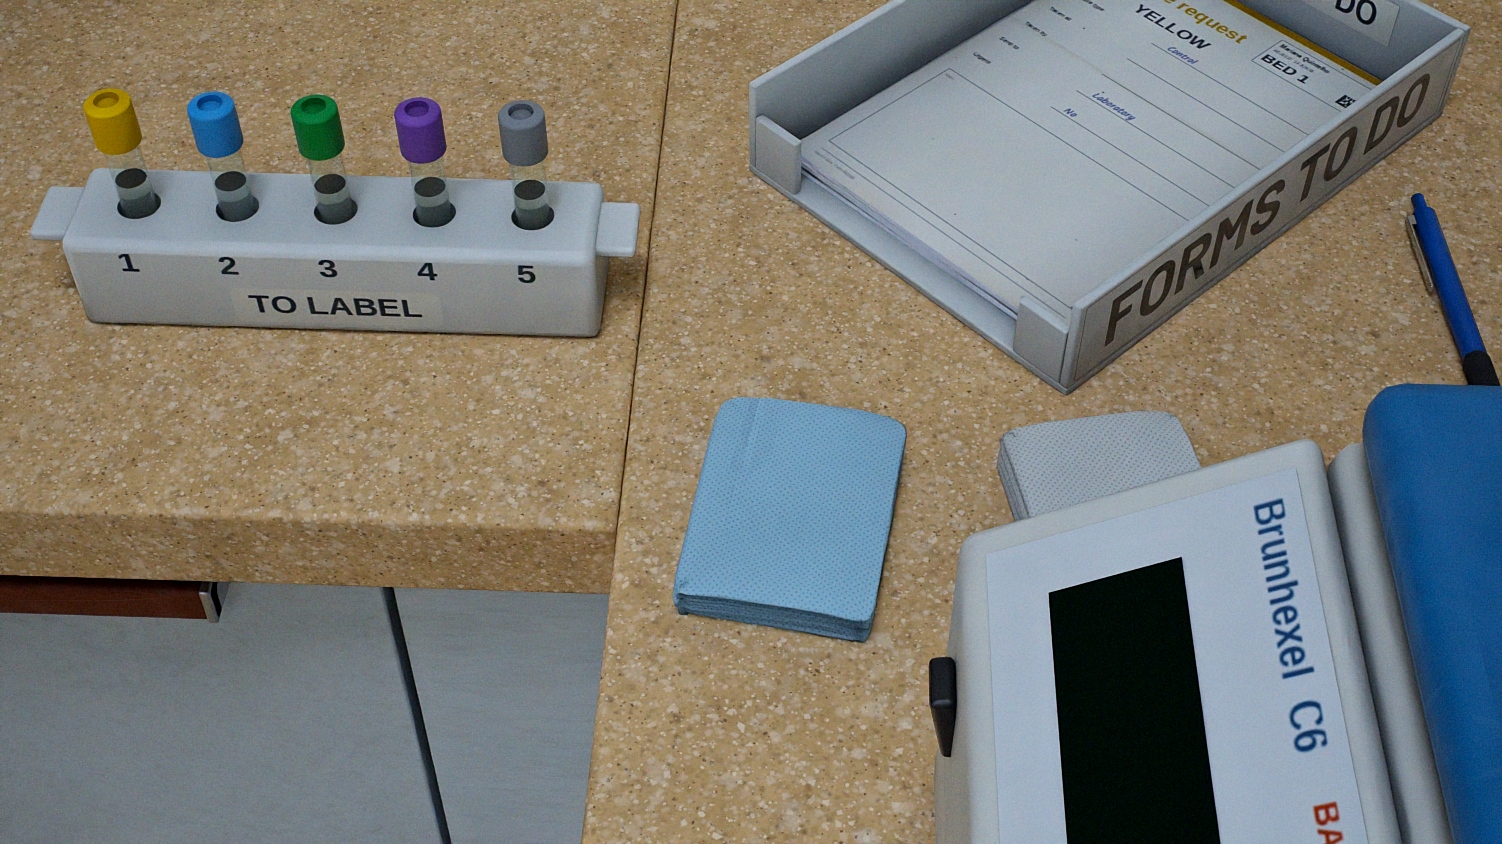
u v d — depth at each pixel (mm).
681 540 658
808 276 745
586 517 665
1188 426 693
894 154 776
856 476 653
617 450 686
